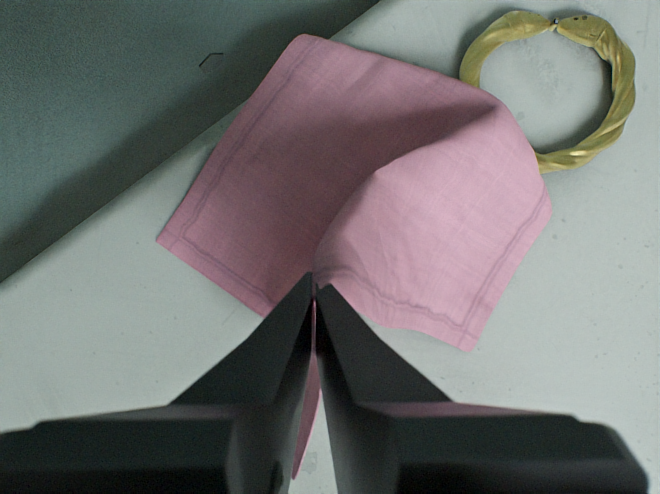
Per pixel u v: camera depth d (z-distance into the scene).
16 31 0.153
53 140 0.219
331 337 0.091
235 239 0.210
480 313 0.212
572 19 0.201
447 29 0.212
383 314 0.154
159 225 0.219
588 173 0.210
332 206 0.203
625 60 0.200
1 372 0.224
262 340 0.089
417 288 0.189
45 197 0.262
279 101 0.205
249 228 0.206
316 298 0.109
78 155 0.245
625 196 0.210
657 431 0.212
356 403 0.071
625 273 0.211
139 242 0.219
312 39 0.205
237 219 0.207
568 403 0.213
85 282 0.221
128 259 0.220
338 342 0.089
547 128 0.211
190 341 0.219
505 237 0.206
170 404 0.071
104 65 0.195
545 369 0.213
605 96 0.209
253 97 0.208
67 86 0.192
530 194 0.199
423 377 0.079
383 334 0.216
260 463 0.067
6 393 0.224
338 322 0.097
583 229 0.211
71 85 0.193
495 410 0.057
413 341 0.215
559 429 0.050
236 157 0.207
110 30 0.180
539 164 0.202
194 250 0.216
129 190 0.223
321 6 0.268
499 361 0.214
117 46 0.190
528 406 0.214
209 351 0.219
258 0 0.224
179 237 0.217
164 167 0.220
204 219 0.213
